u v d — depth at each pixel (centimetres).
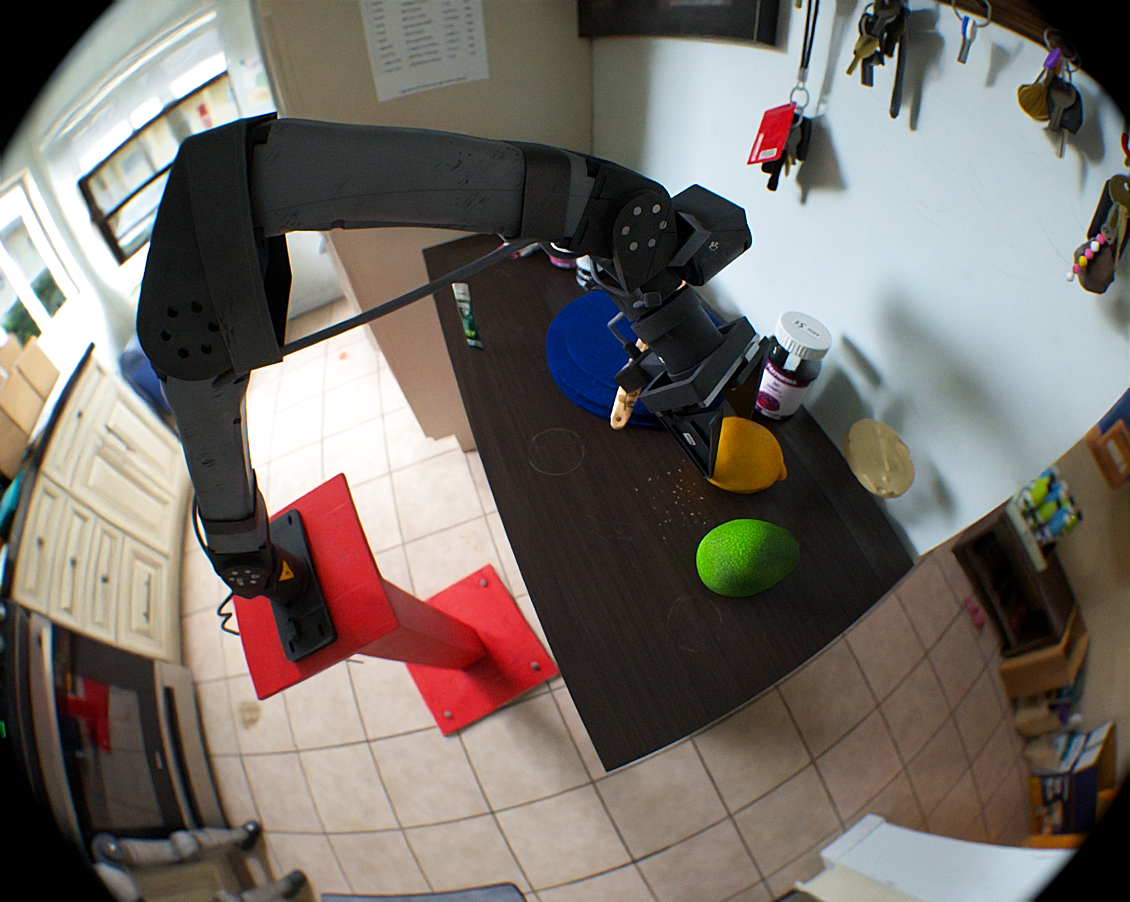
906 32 9.9
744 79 30.4
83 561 52.8
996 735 61.5
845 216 30.1
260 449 146.3
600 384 44.6
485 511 129.5
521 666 100.8
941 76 11.0
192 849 28.0
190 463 17.5
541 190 17.1
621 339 38.0
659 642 31.2
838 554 34.5
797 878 54.6
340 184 12.4
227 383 15.0
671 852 67.7
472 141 14.5
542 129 64.4
